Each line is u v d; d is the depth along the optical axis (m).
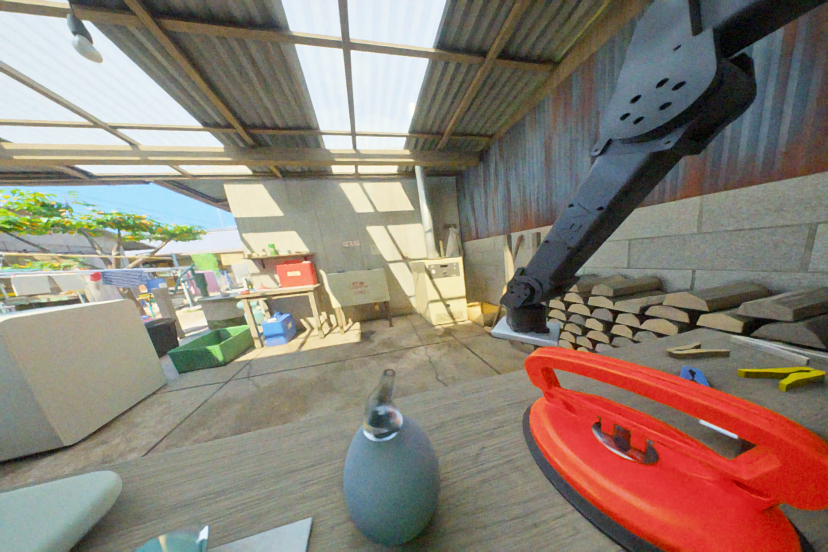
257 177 1.924
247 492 0.134
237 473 0.147
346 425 0.182
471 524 0.108
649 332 0.715
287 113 1.284
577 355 0.141
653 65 0.145
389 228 2.307
